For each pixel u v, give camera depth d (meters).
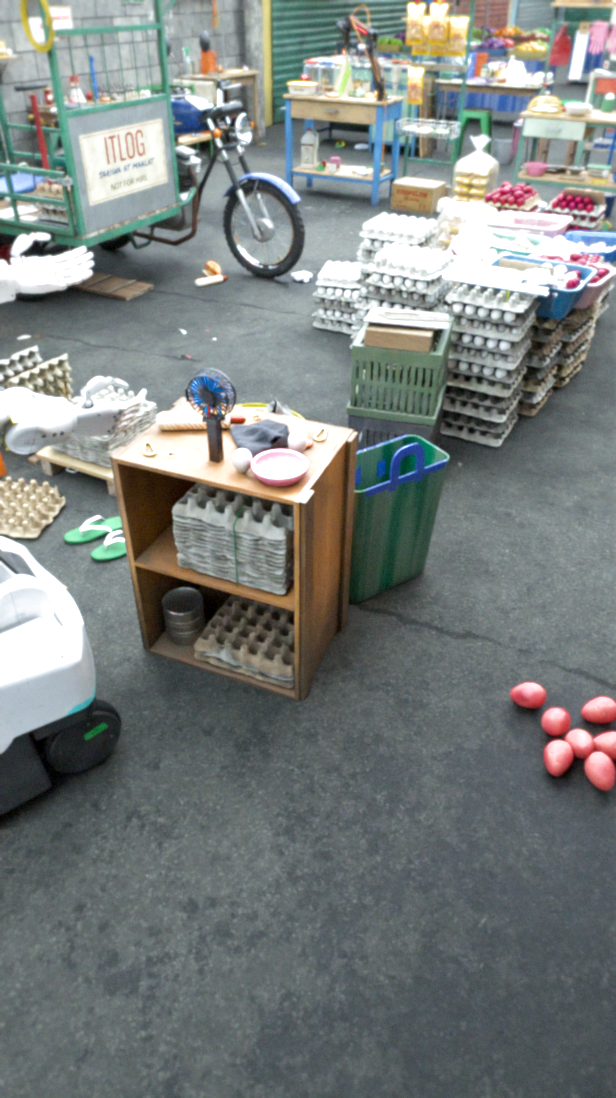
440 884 1.536
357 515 1.996
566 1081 1.262
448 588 2.283
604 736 1.773
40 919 1.473
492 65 7.056
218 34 7.915
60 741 1.639
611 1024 1.332
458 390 2.946
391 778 1.739
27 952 1.423
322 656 2.039
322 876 1.548
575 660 2.045
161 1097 1.240
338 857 1.581
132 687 1.955
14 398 1.293
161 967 1.403
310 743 1.816
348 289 3.821
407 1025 1.328
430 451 2.155
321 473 1.639
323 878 1.544
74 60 6.404
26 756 1.574
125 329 3.942
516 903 1.505
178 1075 1.265
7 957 1.415
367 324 2.484
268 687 1.943
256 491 1.576
